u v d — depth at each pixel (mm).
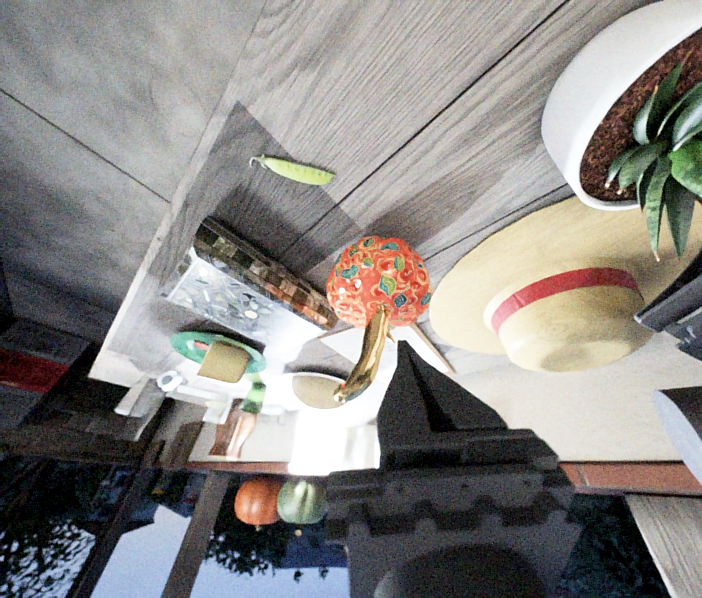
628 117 150
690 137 129
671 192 149
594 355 333
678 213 152
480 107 212
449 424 95
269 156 257
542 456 79
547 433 512
